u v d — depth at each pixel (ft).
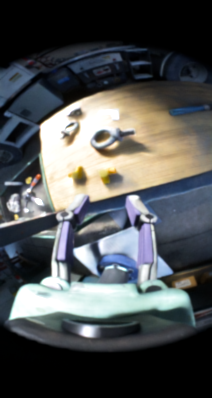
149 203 3.374
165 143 0.593
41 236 1.245
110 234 3.956
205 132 0.448
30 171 1.422
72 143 0.835
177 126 0.529
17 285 3.557
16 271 4.039
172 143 0.575
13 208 1.650
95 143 0.702
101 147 0.690
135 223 0.235
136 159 0.680
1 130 2.172
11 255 11.466
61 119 0.866
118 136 0.596
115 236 1.036
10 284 3.348
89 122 0.759
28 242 6.622
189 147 0.535
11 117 1.847
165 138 0.585
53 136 0.913
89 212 0.924
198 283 2.011
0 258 10.721
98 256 1.142
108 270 0.872
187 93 0.348
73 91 3.841
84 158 0.808
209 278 1.575
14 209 1.600
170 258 3.207
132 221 0.244
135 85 0.515
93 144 0.705
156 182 0.655
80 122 0.789
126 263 0.886
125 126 0.665
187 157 0.555
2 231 0.338
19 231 0.437
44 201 1.372
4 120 1.964
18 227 0.442
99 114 0.703
